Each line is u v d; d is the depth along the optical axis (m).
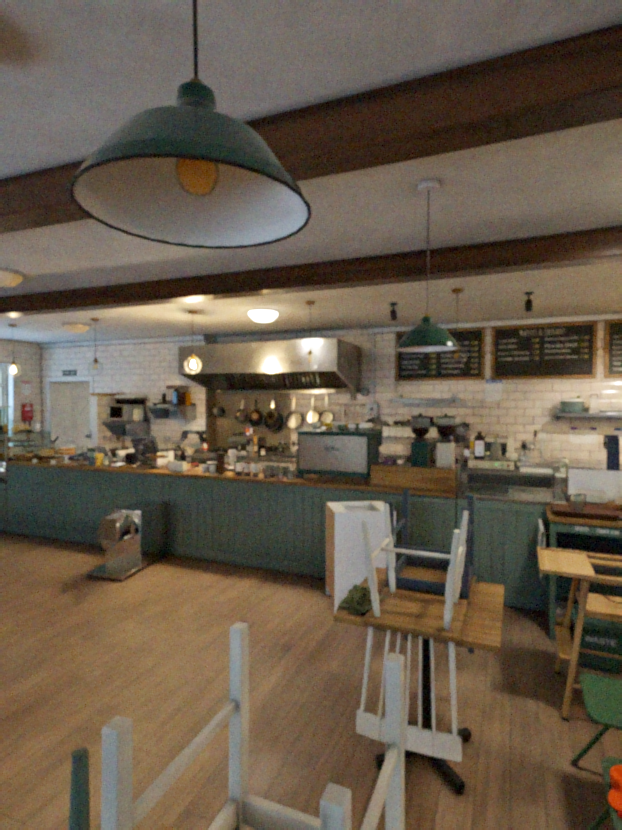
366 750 2.429
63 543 5.896
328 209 2.651
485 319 6.207
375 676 3.065
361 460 4.605
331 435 4.718
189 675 3.075
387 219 2.795
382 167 2.179
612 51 1.381
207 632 3.634
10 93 1.687
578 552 3.037
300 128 1.740
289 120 1.755
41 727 2.611
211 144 0.523
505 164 2.159
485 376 6.324
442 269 3.309
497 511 4.136
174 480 5.403
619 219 2.821
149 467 5.725
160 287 4.208
